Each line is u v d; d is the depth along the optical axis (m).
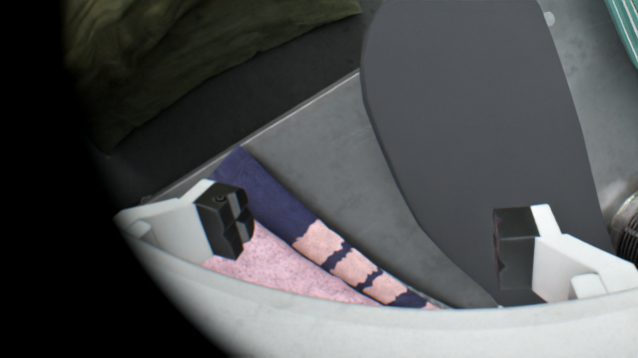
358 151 0.189
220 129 0.746
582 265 0.068
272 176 0.171
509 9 0.163
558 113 0.165
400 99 0.144
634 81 0.250
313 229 0.165
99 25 0.271
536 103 0.162
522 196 0.155
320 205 0.177
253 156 0.169
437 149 0.146
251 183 0.157
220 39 0.577
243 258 0.137
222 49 0.603
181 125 0.705
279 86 0.817
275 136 0.175
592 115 0.236
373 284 0.169
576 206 0.162
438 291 0.190
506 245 0.080
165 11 0.358
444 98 0.150
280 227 0.159
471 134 0.152
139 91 0.503
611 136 0.239
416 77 0.147
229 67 0.717
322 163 0.182
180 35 0.511
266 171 0.170
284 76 0.825
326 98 0.187
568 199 0.162
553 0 0.237
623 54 0.249
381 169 0.192
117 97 0.455
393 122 0.142
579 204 0.163
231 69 0.778
